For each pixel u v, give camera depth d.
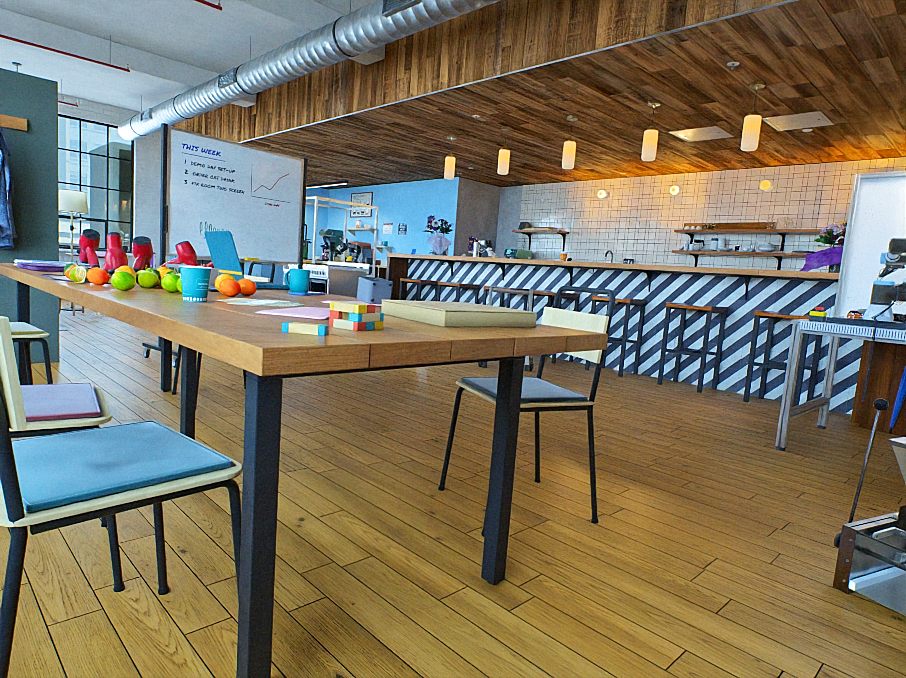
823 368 4.591
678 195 8.119
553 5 4.339
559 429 3.364
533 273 6.646
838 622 1.555
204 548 1.696
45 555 1.593
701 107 5.159
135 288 1.853
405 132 6.911
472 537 1.897
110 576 1.515
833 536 2.122
